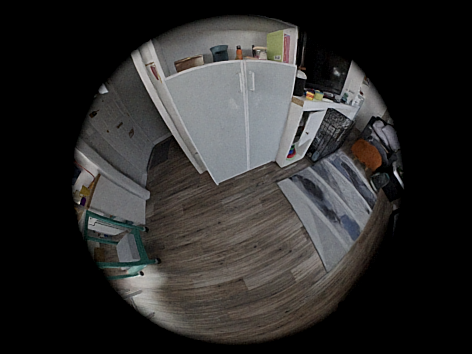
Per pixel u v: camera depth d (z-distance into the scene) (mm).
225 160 847
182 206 1053
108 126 596
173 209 1039
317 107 540
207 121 510
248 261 719
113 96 552
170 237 867
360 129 1603
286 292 504
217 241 837
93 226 398
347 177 973
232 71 321
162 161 1507
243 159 934
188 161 1414
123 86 616
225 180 1172
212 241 839
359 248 500
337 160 1141
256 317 388
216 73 309
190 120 460
